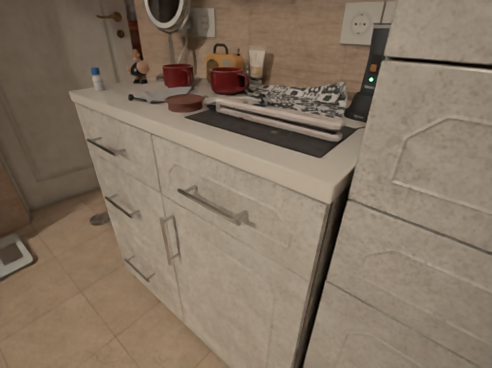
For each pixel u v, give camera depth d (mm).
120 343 962
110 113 653
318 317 512
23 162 1491
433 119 271
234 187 460
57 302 1100
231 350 755
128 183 762
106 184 892
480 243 286
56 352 931
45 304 1092
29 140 1470
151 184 667
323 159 390
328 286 462
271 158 393
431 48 250
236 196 466
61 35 1379
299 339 537
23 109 1400
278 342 568
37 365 894
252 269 523
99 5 1432
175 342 965
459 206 286
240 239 509
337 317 478
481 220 278
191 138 478
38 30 1314
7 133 1394
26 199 1573
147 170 651
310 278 427
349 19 606
